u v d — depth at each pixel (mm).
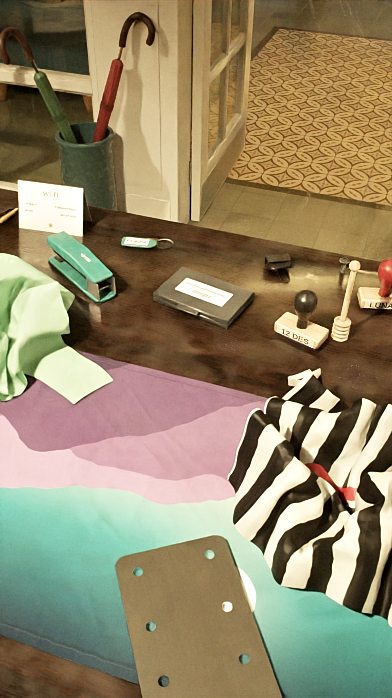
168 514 621
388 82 4181
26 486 643
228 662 514
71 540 599
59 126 2355
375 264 941
